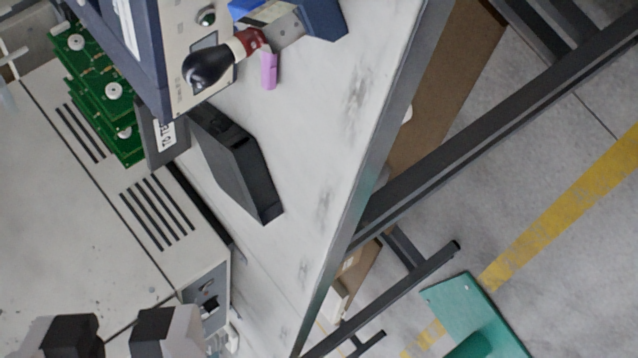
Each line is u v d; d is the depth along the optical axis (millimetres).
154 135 1226
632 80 1810
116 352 1397
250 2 711
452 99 2078
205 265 1460
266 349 1906
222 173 1123
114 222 1472
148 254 1457
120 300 1424
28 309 1404
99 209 1477
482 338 3277
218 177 1156
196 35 813
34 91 1544
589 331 2599
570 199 2265
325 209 970
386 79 657
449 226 3001
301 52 765
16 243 1442
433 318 3687
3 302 1404
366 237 1508
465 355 3245
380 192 1433
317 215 1009
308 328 1530
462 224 2904
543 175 2308
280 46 642
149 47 781
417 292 3665
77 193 1484
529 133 2247
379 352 4737
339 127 793
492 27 1773
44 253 1440
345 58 697
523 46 2053
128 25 797
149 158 1281
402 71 636
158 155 1293
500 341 3176
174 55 816
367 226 1411
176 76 854
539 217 2452
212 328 1904
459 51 1929
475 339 3278
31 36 1647
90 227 1464
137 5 732
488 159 2503
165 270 1450
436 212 3024
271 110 927
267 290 1515
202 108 1105
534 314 2845
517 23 1731
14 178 1482
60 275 1429
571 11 1611
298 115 866
